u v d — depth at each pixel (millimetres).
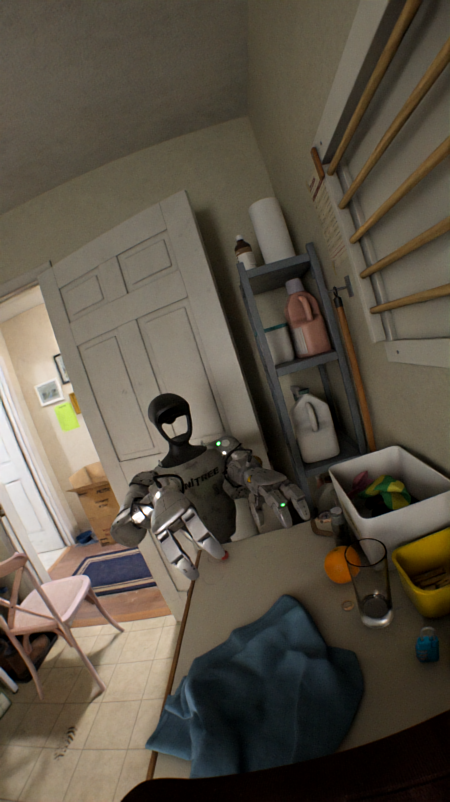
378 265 546
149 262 1159
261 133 1115
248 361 1426
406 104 301
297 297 1106
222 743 298
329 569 541
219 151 1249
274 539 763
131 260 1175
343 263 822
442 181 348
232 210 1302
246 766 288
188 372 1233
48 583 1597
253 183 1277
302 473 1100
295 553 684
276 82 751
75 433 2970
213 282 1114
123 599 1975
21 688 1332
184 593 1565
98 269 1230
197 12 667
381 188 495
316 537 717
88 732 1058
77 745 1000
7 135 870
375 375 859
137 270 1180
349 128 446
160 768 302
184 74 895
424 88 267
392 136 361
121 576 2248
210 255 1340
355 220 617
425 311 506
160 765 306
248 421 1215
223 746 296
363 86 377
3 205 1229
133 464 1419
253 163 1259
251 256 1131
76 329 1319
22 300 2460
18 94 735
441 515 505
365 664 380
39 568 1735
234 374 1182
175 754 312
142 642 1554
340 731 294
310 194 865
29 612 1203
